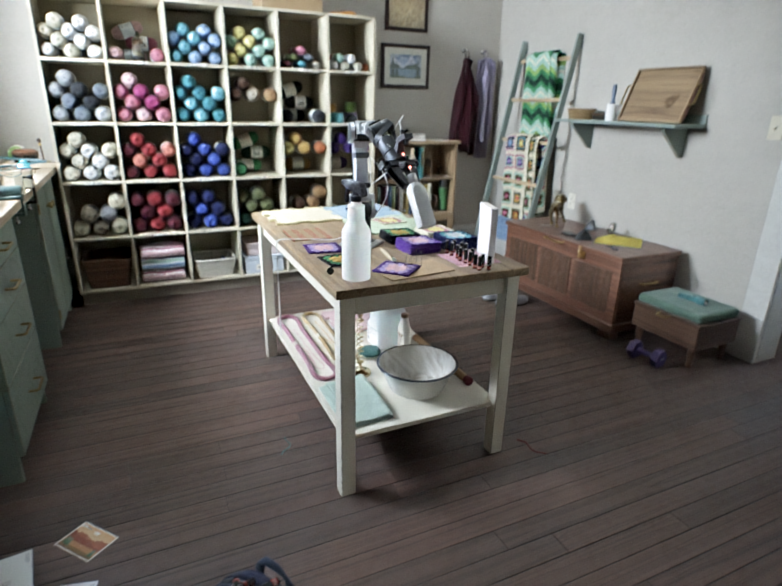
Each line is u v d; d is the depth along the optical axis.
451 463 2.019
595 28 3.569
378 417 1.879
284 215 2.507
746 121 2.763
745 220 2.829
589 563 1.589
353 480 1.831
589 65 3.654
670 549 1.646
